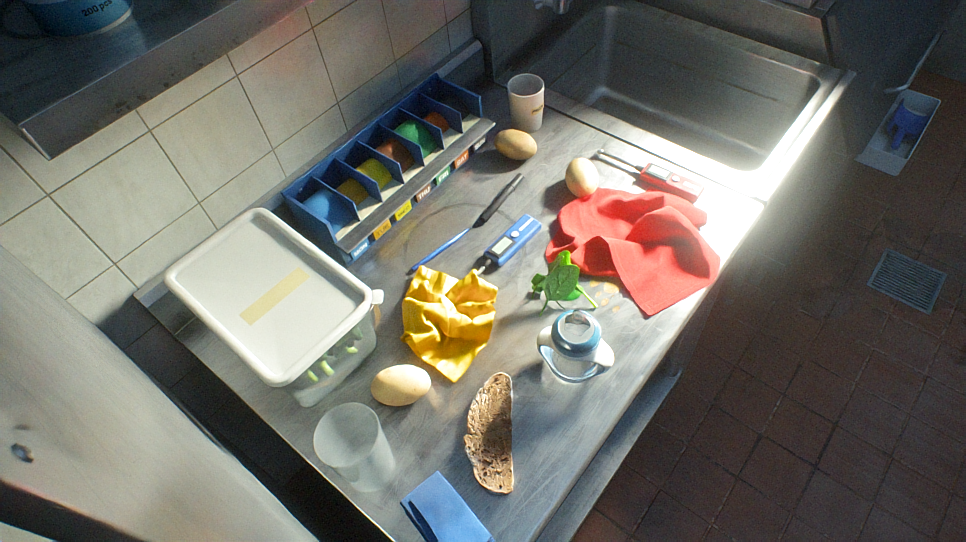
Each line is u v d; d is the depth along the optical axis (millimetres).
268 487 954
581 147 1231
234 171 996
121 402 408
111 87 521
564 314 871
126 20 565
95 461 222
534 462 853
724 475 1697
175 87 849
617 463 1496
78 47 542
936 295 2000
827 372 1863
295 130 1056
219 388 1220
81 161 796
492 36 1291
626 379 921
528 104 1198
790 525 1609
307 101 1047
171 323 1001
